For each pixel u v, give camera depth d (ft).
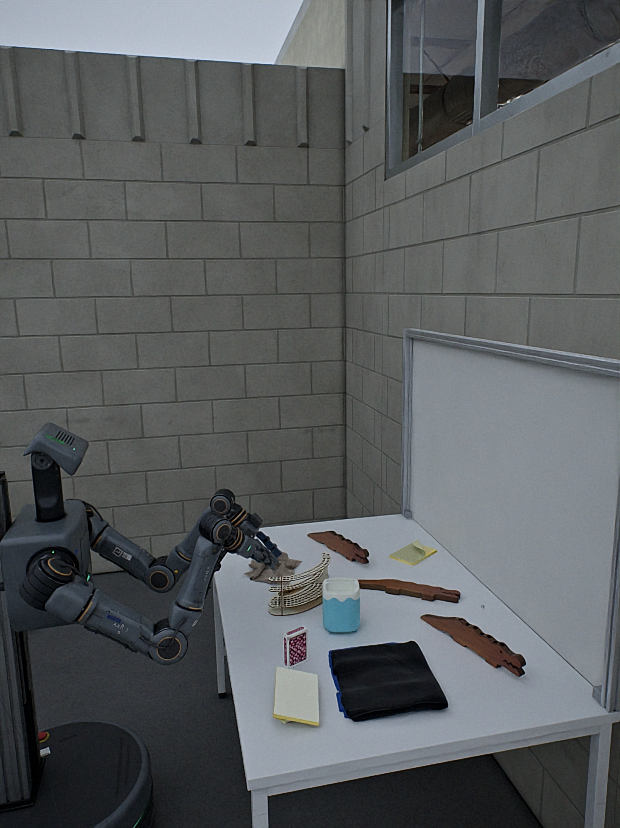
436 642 5.510
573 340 5.376
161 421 11.862
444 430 7.284
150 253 11.234
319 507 12.934
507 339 6.418
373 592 6.422
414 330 7.747
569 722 4.520
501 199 6.379
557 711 4.613
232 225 11.454
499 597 6.255
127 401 11.650
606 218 4.897
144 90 10.714
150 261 11.260
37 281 10.914
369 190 10.392
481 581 6.611
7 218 10.628
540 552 5.490
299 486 12.744
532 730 4.460
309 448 12.632
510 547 5.984
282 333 12.049
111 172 10.838
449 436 7.161
